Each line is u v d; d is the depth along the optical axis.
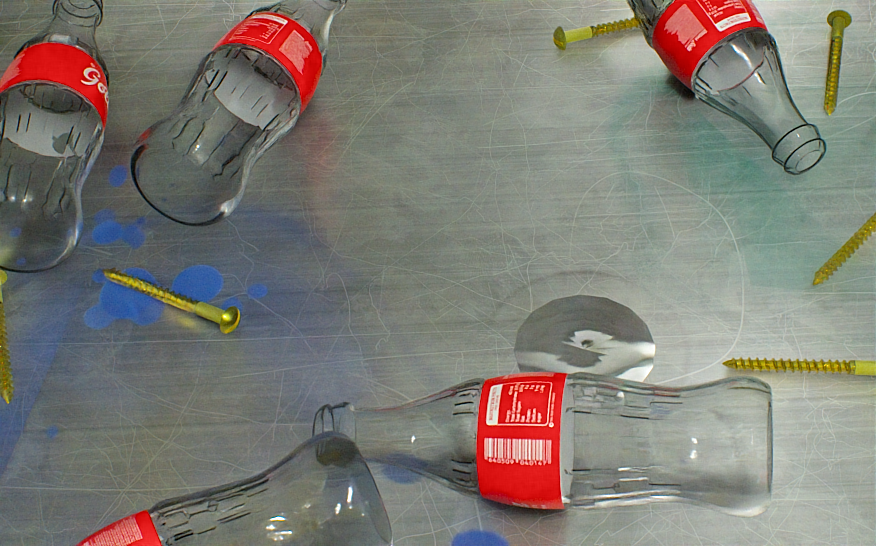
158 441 0.613
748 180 0.707
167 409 0.624
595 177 0.711
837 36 0.764
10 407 0.626
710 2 0.717
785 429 0.610
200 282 0.670
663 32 0.728
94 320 0.657
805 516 0.582
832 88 0.741
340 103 0.750
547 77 0.760
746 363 0.627
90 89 0.702
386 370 0.635
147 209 0.703
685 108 0.742
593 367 0.632
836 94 0.739
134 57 0.777
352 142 0.731
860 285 0.661
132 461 0.606
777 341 0.641
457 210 0.698
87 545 0.525
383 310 0.658
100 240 0.688
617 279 0.667
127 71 0.770
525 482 0.557
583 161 0.718
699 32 0.714
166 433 0.615
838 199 0.697
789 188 0.703
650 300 0.658
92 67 0.714
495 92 0.753
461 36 0.783
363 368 0.636
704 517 0.583
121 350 0.646
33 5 0.809
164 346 0.647
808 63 0.763
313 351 0.643
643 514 0.584
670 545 0.575
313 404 0.622
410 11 0.798
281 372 0.636
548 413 0.555
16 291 0.670
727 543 0.575
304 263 0.677
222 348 0.645
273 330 0.651
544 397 0.560
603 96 0.749
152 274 0.675
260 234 0.690
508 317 0.653
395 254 0.680
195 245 0.686
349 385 0.630
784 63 0.763
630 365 0.632
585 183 0.708
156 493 0.596
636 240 0.683
